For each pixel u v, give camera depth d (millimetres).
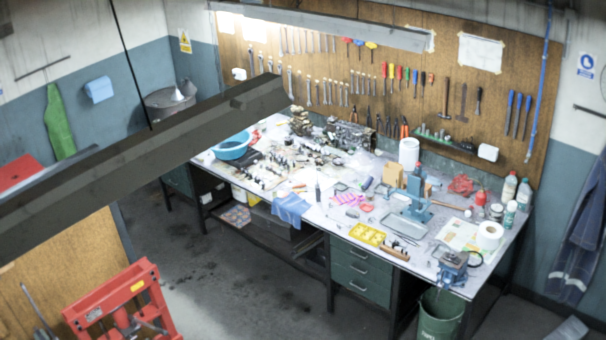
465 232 2971
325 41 3750
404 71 3378
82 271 2289
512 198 3127
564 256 3097
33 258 2042
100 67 4778
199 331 3551
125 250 2469
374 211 3230
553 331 3101
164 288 3959
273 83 1335
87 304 2085
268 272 4069
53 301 2192
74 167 1001
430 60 3186
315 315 3634
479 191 3161
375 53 3478
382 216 3179
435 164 3585
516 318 3382
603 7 2178
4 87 4000
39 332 1909
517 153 3029
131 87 5159
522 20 2619
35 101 4323
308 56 3949
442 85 3212
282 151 3970
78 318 1968
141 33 5013
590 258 2936
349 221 3160
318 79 3993
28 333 2106
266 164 3816
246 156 3852
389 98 3584
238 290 3908
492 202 3208
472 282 2604
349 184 3515
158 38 5202
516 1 2586
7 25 2704
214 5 4237
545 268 3270
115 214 2352
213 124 1211
